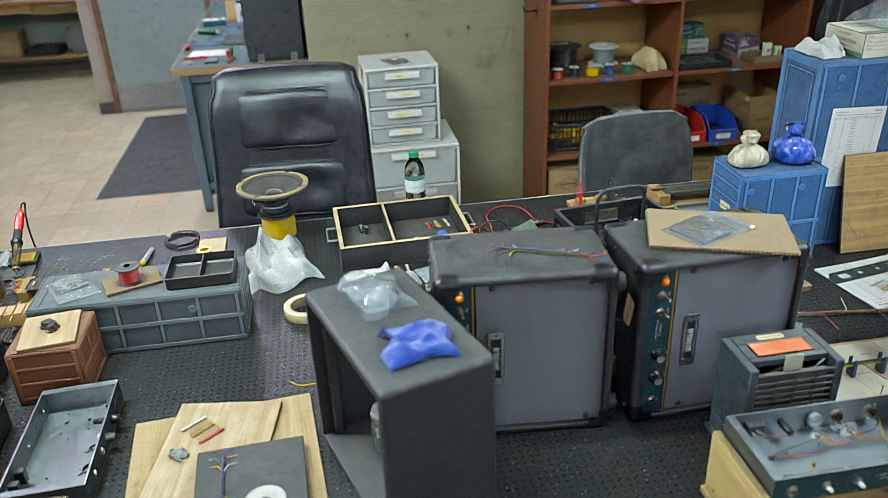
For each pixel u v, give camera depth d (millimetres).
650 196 2409
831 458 1224
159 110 6613
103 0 6177
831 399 1336
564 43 3948
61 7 7282
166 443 1458
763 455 1167
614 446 1434
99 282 1797
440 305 1289
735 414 1349
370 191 2652
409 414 1114
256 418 1514
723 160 1963
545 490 1342
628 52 4115
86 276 1826
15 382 1582
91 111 6667
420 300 1303
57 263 2194
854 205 2035
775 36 4046
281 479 1340
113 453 1471
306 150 2624
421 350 1143
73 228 4493
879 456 1224
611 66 3786
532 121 4008
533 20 3789
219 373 1689
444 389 1127
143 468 1413
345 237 2255
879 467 1144
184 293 1735
